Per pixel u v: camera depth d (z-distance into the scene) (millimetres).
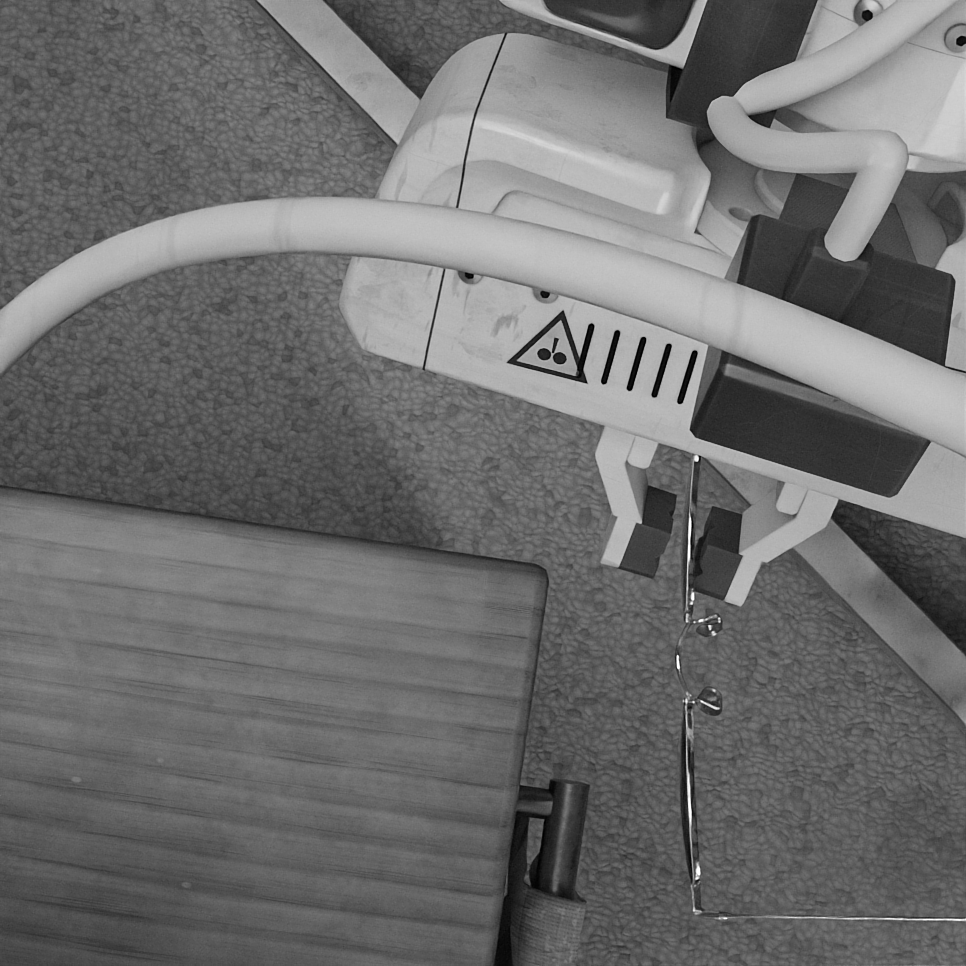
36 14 1536
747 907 1508
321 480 1521
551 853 768
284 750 637
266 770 636
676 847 1510
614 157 423
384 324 465
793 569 1519
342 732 637
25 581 639
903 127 389
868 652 1516
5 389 1524
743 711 1514
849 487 469
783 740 1513
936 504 468
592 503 1521
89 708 637
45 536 639
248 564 639
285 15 1396
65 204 1530
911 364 198
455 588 639
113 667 638
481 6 1536
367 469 1522
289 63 1534
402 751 637
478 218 233
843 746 1513
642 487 503
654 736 1513
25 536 639
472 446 1522
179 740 637
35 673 638
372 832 636
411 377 1524
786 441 369
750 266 373
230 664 638
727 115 376
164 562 639
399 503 1520
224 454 1522
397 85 1394
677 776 1512
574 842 769
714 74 385
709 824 1510
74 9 1536
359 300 461
